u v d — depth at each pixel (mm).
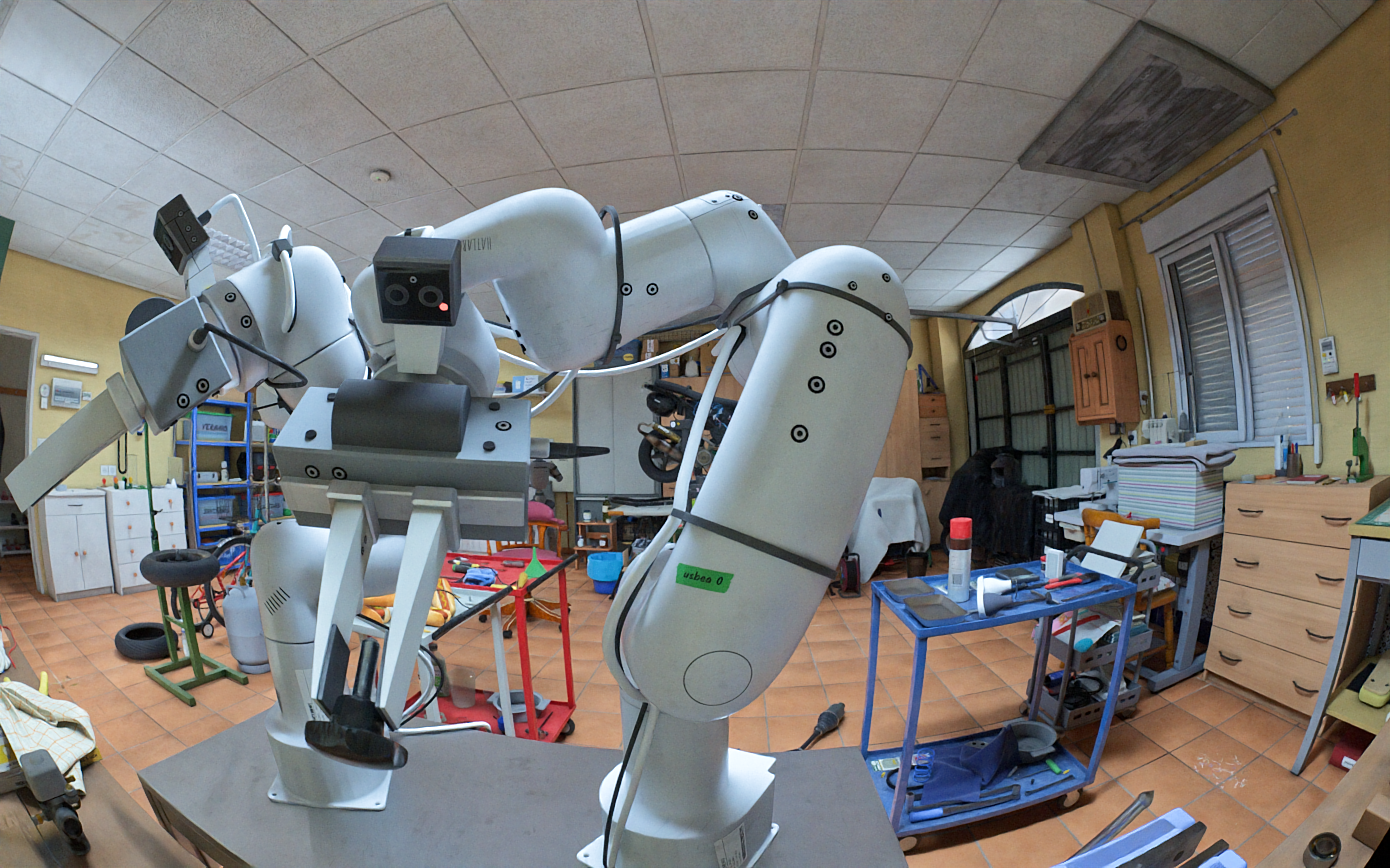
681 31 1448
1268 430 1262
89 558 1949
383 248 216
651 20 1389
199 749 299
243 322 237
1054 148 1803
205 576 1607
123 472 2580
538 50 1495
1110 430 2458
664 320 348
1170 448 1520
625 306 320
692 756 291
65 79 629
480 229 270
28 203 1062
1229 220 1345
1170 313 1939
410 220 2743
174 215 200
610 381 5535
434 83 1580
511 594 1517
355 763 114
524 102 1797
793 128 2048
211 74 1101
